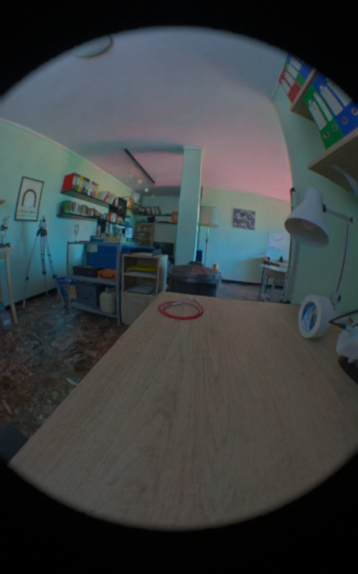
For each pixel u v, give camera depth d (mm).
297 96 200
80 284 1905
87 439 92
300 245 949
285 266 3970
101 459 72
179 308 517
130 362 248
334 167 285
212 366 254
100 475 50
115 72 509
